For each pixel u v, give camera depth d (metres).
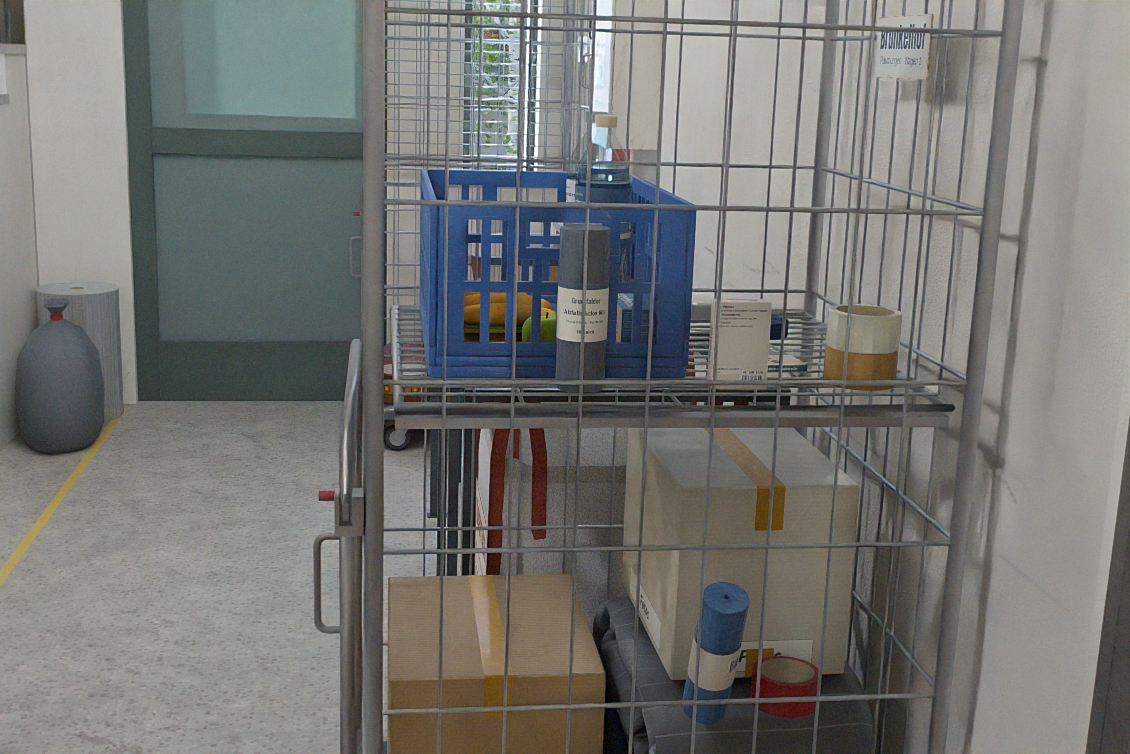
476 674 2.043
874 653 2.254
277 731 2.876
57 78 5.128
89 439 4.780
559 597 2.345
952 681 1.946
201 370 5.492
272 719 2.926
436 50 5.242
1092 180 1.565
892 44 2.024
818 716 2.007
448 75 1.574
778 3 2.812
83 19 5.093
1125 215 1.496
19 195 5.000
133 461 4.696
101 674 3.107
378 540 1.684
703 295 3.463
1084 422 1.582
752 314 1.759
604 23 4.028
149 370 5.464
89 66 5.133
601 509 2.597
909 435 1.963
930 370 2.027
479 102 2.265
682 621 1.982
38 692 3.011
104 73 5.146
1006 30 1.644
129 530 4.030
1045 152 1.677
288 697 3.028
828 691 2.040
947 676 1.831
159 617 3.427
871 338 1.781
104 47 5.125
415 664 2.069
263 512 4.226
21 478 4.473
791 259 2.718
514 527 2.445
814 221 2.381
